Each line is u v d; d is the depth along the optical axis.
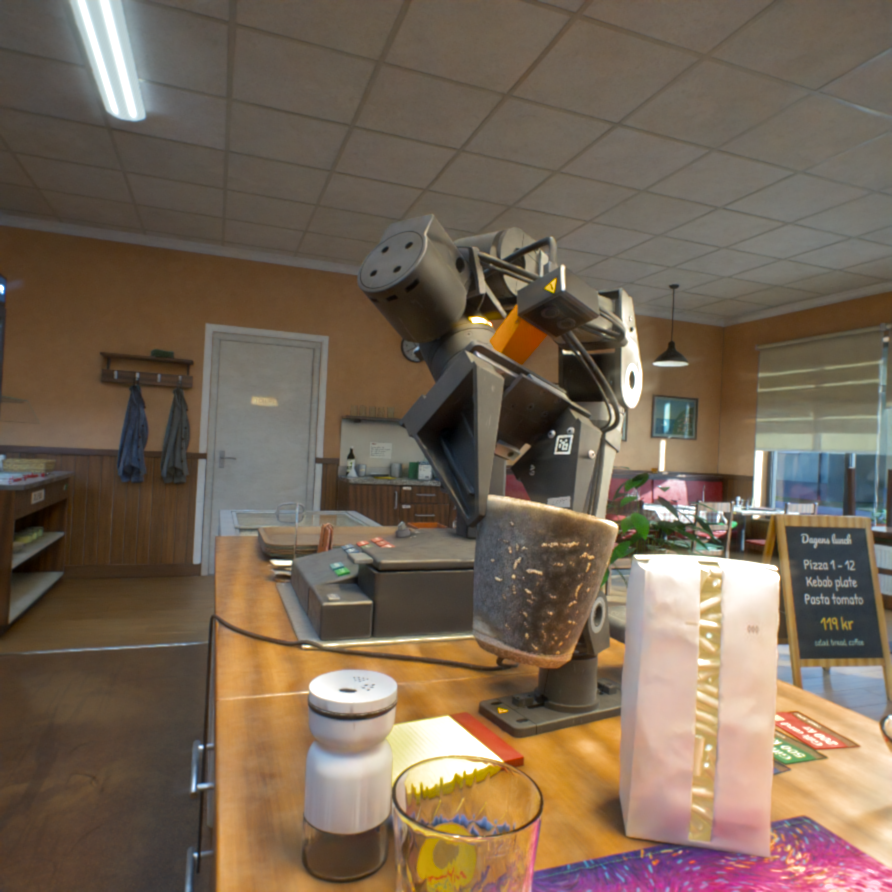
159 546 5.369
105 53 2.647
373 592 0.920
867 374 5.731
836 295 6.042
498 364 0.440
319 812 0.414
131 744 2.466
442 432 0.420
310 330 5.793
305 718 0.654
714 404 7.399
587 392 0.731
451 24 2.461
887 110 2.907
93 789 2.144
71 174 4.089
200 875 1.751
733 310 6.909
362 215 4.572
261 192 4.235
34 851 1.816
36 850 1.821
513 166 3.666
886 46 2.466
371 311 5.988
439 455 0.416
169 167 3.909
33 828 1.920
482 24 2.452
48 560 4.811
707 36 2.458
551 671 0.686
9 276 4.987
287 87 2.957
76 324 5.148
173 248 5.380
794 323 6.527
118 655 3.438
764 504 6.950
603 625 0.686
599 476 0.678
